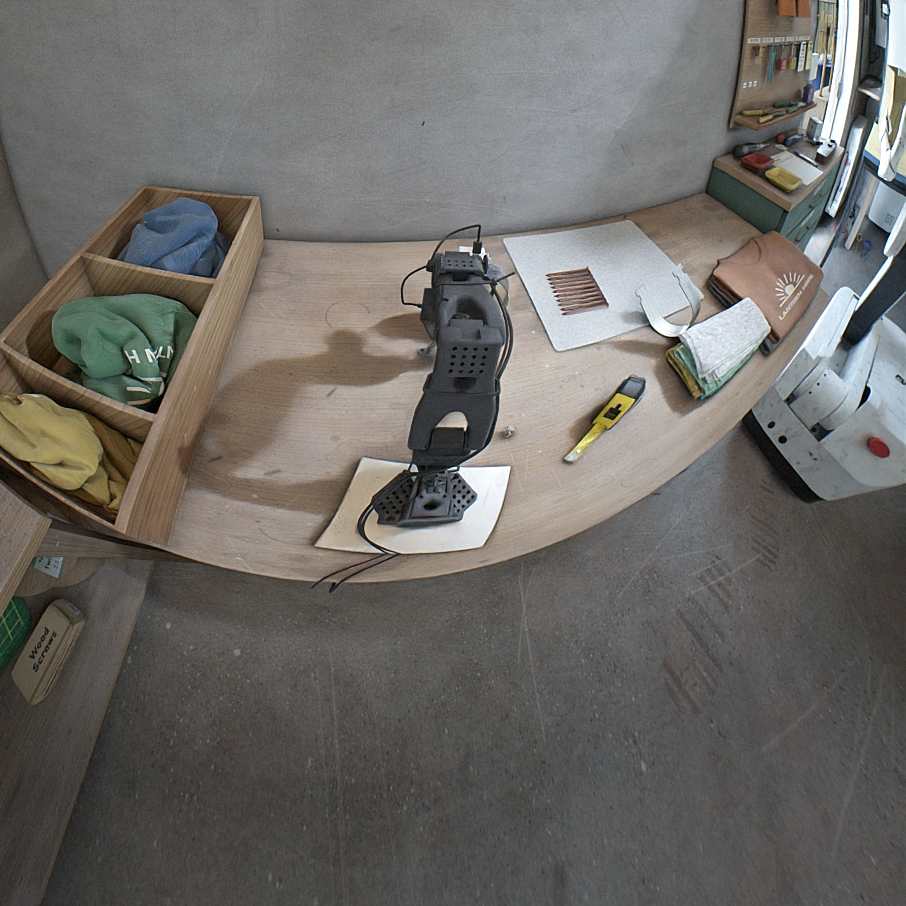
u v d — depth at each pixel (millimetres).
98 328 299
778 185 458
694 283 422
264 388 367
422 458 198
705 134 685
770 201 456
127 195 718
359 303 543
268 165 702
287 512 162
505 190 702
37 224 742
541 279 554
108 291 451
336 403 349
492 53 668
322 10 664
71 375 283
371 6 662
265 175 704
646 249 562
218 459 237
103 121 697
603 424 221
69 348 272
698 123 682
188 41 673
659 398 219
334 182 704
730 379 137
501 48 667
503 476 192
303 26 668
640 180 699
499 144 690
